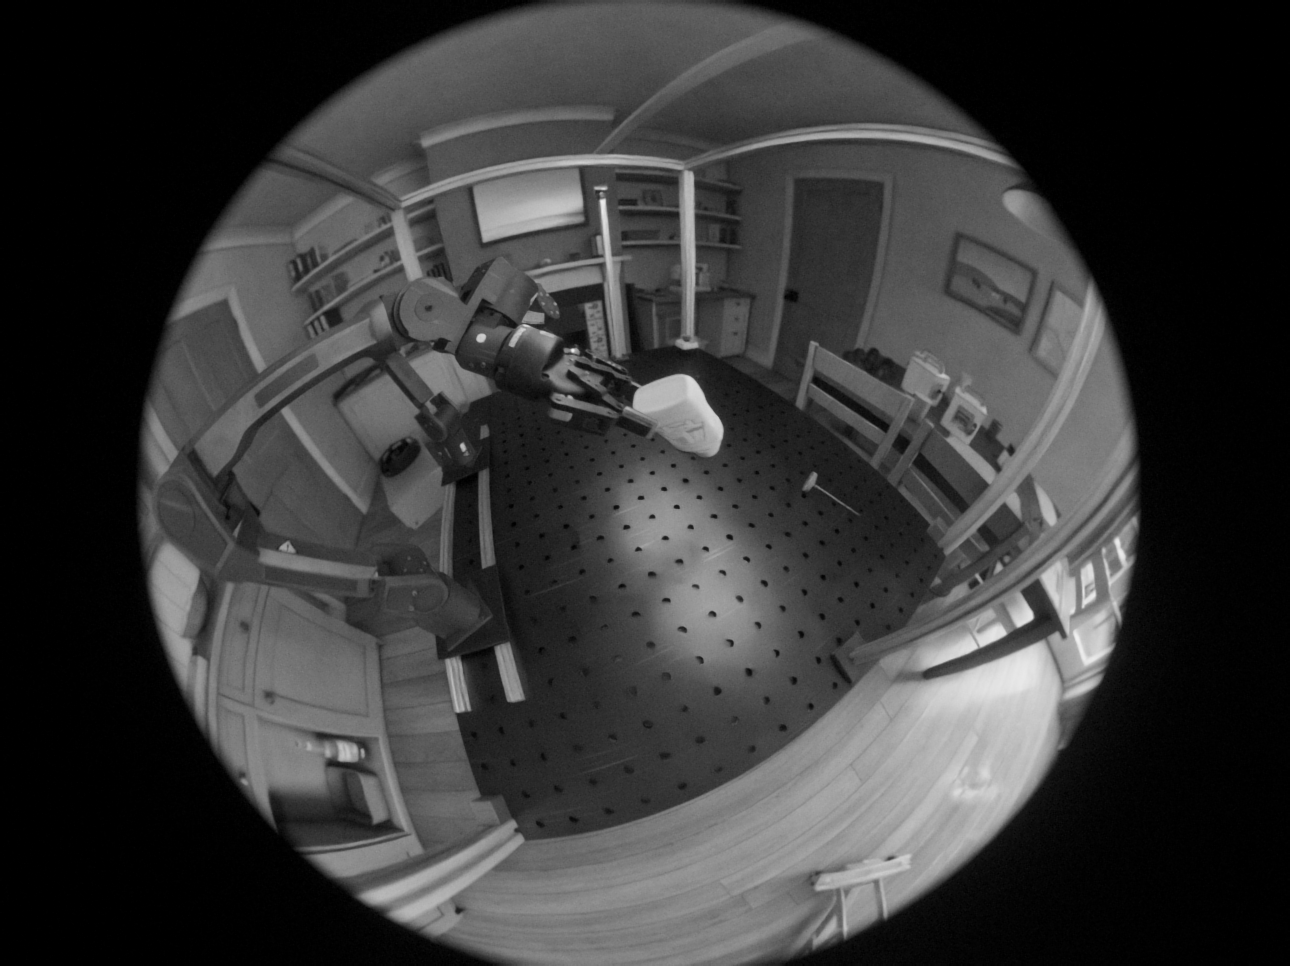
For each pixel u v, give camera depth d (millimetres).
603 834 424
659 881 255
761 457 580
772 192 1278
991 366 595
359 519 1412
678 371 899
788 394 2161
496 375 227
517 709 276
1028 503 318
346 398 1328
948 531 342
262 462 543
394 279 1185
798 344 2059
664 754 242
